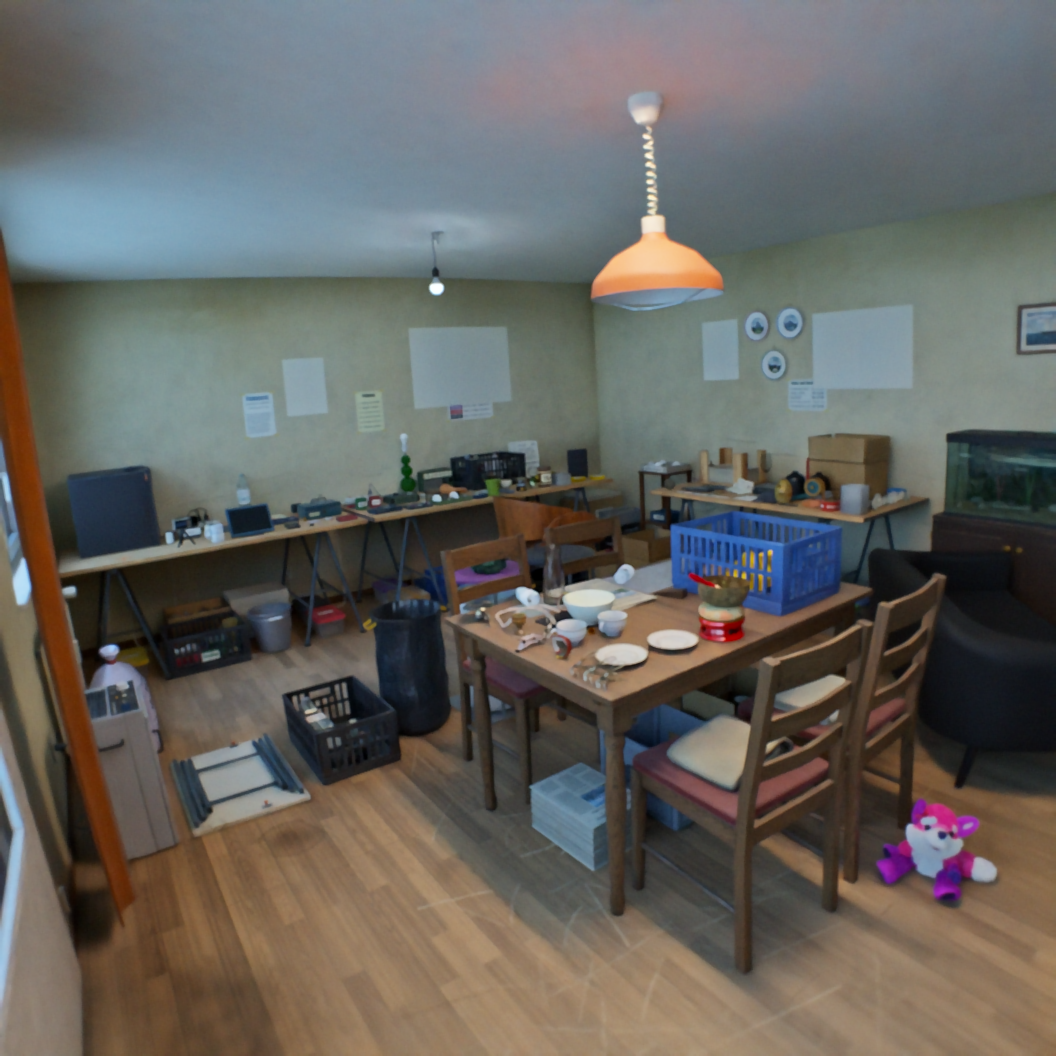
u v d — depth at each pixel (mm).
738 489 4405
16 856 1390
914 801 2275
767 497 4048
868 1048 1396
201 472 4498
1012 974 1537
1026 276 3269
